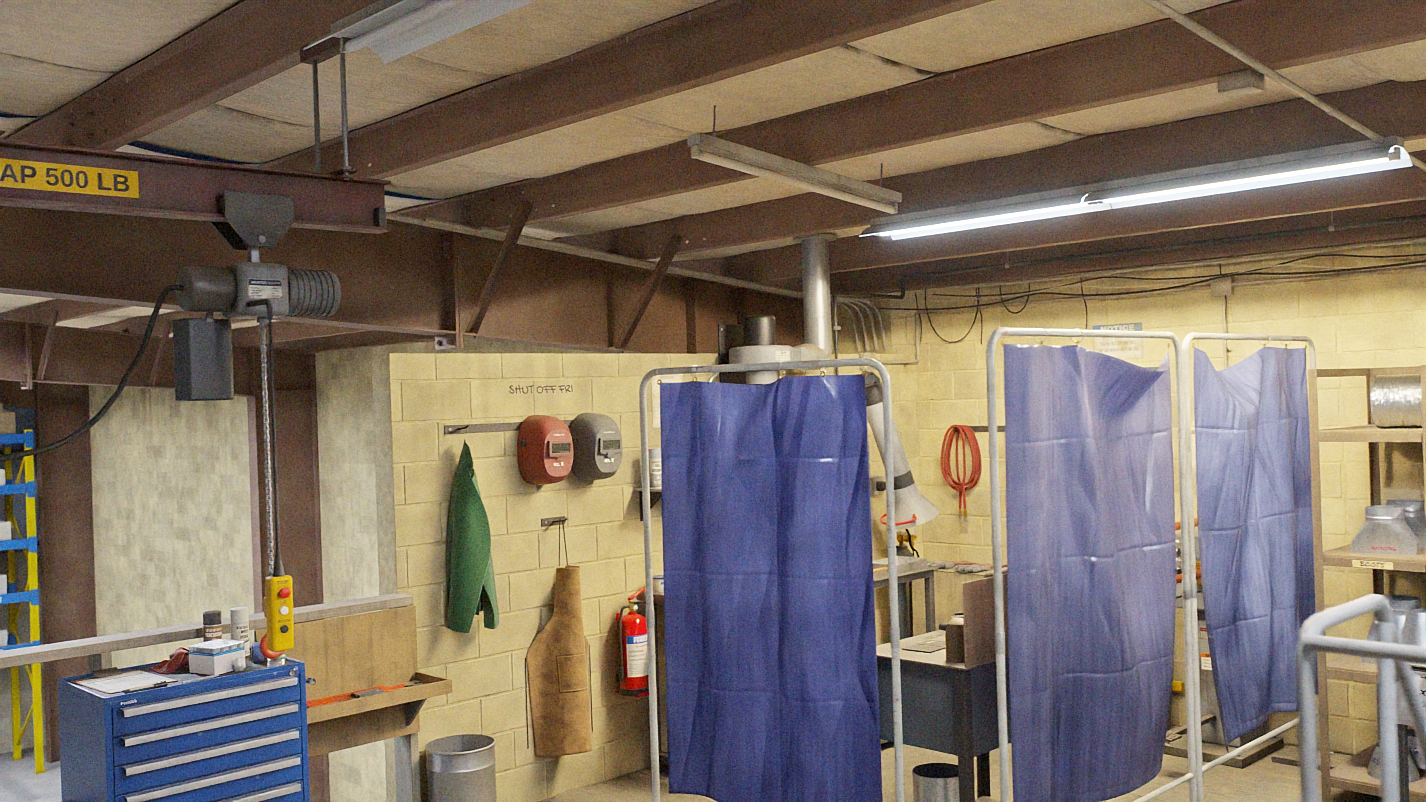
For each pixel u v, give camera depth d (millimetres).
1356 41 3529
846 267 7413
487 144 4899
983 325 7676
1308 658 1822
